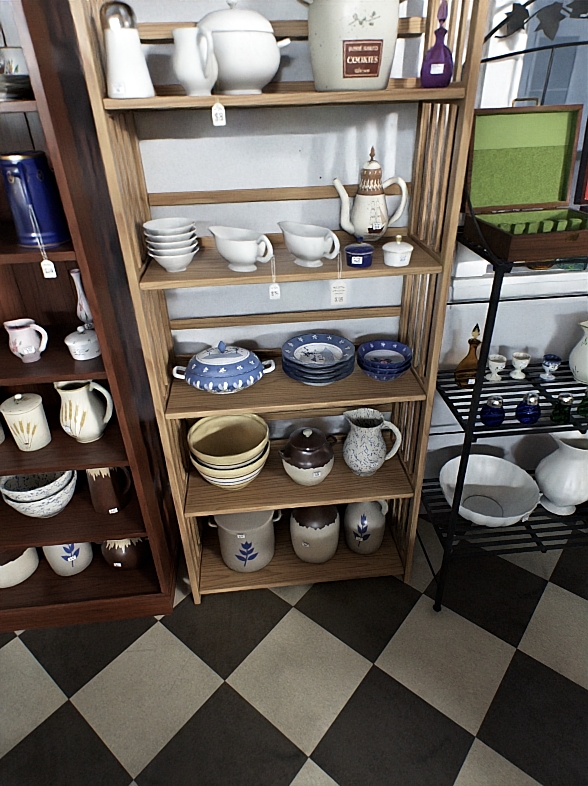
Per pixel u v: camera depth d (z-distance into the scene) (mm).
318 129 1258
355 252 1122
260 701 1388
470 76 950
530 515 1629
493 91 1237
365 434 1478
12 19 1068
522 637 1529
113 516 1492
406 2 1145
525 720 1332
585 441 1569
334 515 1650
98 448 1347
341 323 1536
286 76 1194
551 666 1452
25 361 1215
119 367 1205
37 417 1312
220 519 1611
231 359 1308
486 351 1134
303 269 1144
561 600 1634
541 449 1880
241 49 976
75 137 1015
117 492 1482
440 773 1235
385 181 1256
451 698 1383
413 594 1666
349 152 1292
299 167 1298
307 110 1234
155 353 1265
